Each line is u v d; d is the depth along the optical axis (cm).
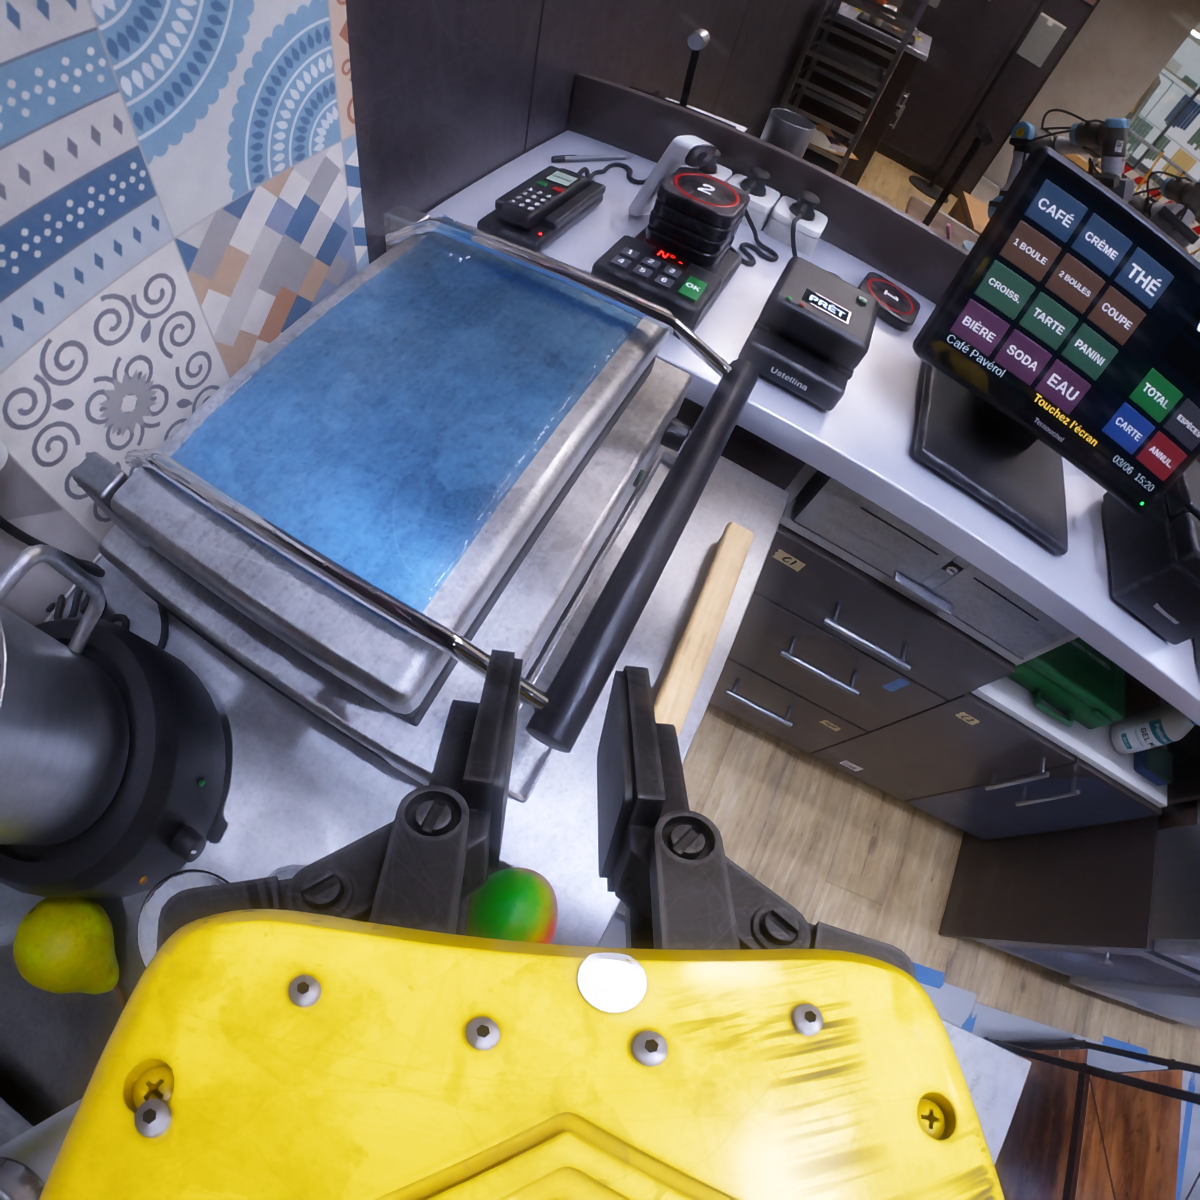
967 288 48.4
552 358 38.7
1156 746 77.6
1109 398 48.1
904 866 134.3
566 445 35.6
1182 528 50.2
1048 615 60.1
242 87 31.3
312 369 34.5
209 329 42.9
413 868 7.9
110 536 33.8
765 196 73.8
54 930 25.2
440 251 42.0
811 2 168.5
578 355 39.3
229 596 27.8
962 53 281.0
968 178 349.3
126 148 26.5
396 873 7.7
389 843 8.2
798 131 71.7
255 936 5.2
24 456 31.0
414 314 38.3
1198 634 54.2
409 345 36.9
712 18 101.7
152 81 25.2
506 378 37.1
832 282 58.2
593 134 79.9
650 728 11.2
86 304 30.4
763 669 108.6
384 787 40.4
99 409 35.9
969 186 353.8
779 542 77.7
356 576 27.5
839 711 108.5
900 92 223.9
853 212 73.5
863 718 106.5
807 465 67.2
